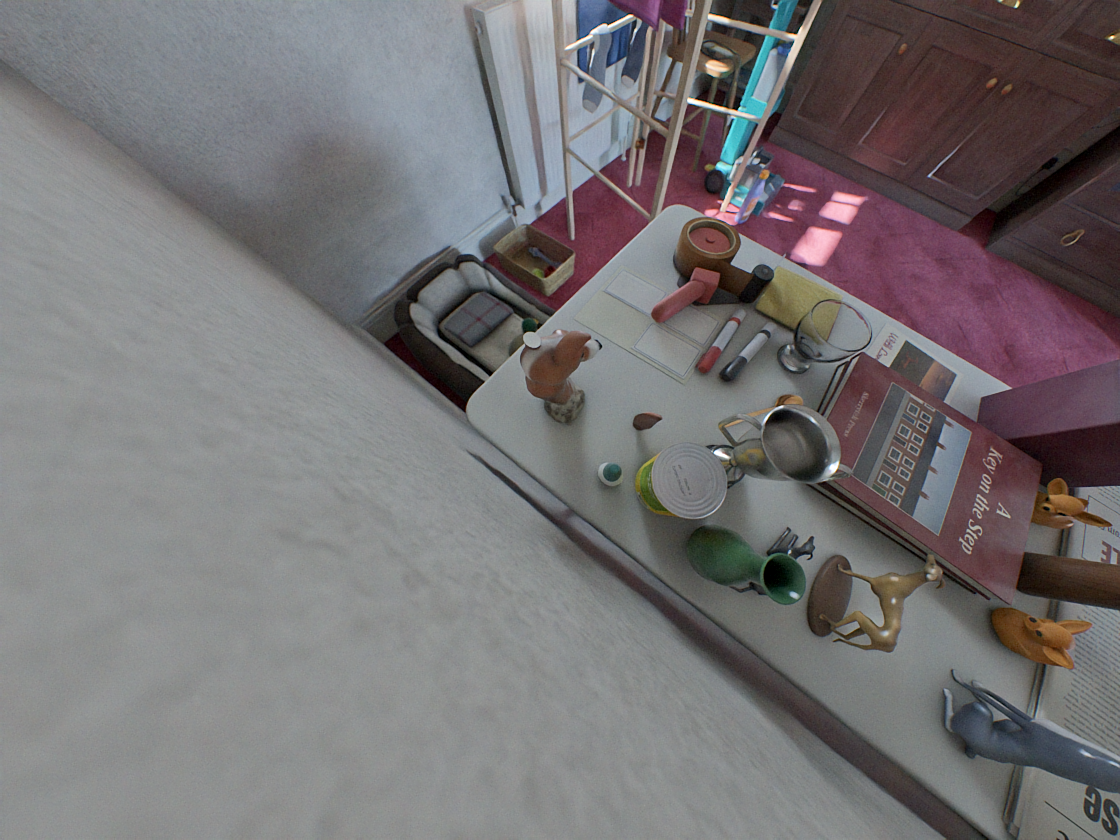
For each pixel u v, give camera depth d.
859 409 0.356
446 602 0.080
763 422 0.218
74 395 0.051
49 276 0.073
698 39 0.551
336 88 0.693
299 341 0.228
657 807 0.065
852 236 1.567
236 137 0.618
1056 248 1.410
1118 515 0.352
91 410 0.051
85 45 0.436
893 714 0.284
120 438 0.051
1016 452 0.343
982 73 1.190
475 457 0.387
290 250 0.817
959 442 0.345
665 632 0.246
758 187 1.385
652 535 0.338
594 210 1.563
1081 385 0.312
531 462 0.362
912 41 1.235
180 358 0.087
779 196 1.658
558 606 0.134
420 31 0.746
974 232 1.625
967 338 1.359
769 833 0.084
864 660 0.300
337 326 0.613
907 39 1.239
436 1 0.733
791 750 0.183
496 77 0.894
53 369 0.052
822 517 0.350
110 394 0.057
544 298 1.352
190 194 0.614
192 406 0.073
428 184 1.010
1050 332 1.392
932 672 0.297
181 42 0.500
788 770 0.145
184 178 0.595
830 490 0.341
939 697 0.290
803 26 0.928
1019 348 1.351
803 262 1.483
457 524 0.136
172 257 0.171
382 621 0.059
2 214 0.081
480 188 1.179
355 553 0.071
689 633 0.330
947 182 1.498
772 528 0.344
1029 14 1.030
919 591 0.324
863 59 1.358
